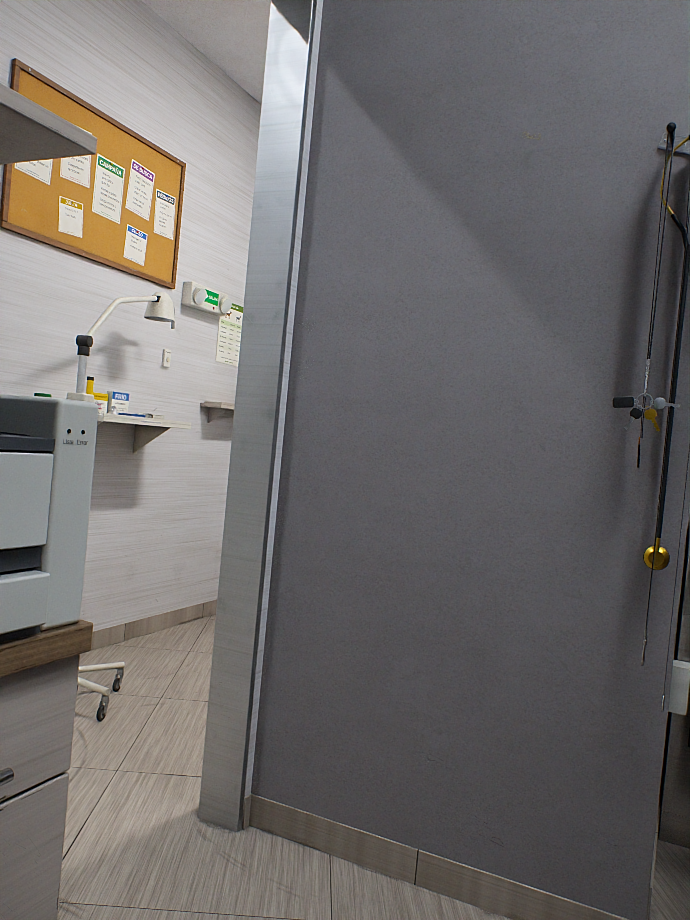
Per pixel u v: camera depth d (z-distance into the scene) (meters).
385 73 1.768
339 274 1.810
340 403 1.802
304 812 1.818
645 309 1.515
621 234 1.537
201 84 3.515
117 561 3.303
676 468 1.485
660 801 2.063
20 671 0.689
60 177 2.805
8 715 0.682
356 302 1.789
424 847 1.693
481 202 1.663
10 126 0.707
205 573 3.923
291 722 1.844
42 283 2.789
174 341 3.514
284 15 1.831
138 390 3.321
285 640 1.855
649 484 1.506
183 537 3.721
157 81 3.244
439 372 1.698
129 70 3.087
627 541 1.522
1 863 0.690
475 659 1.651
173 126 3.365
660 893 1.753
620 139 1.541
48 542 0.697
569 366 1.576
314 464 1.829
